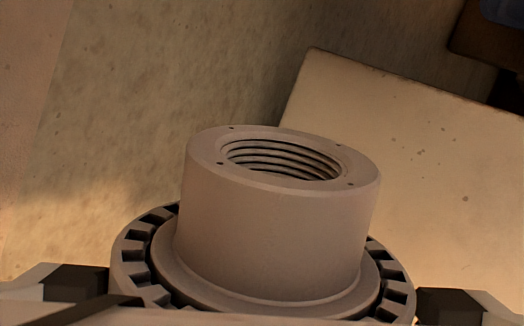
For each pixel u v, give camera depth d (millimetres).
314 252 101
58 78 150
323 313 103
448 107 214
